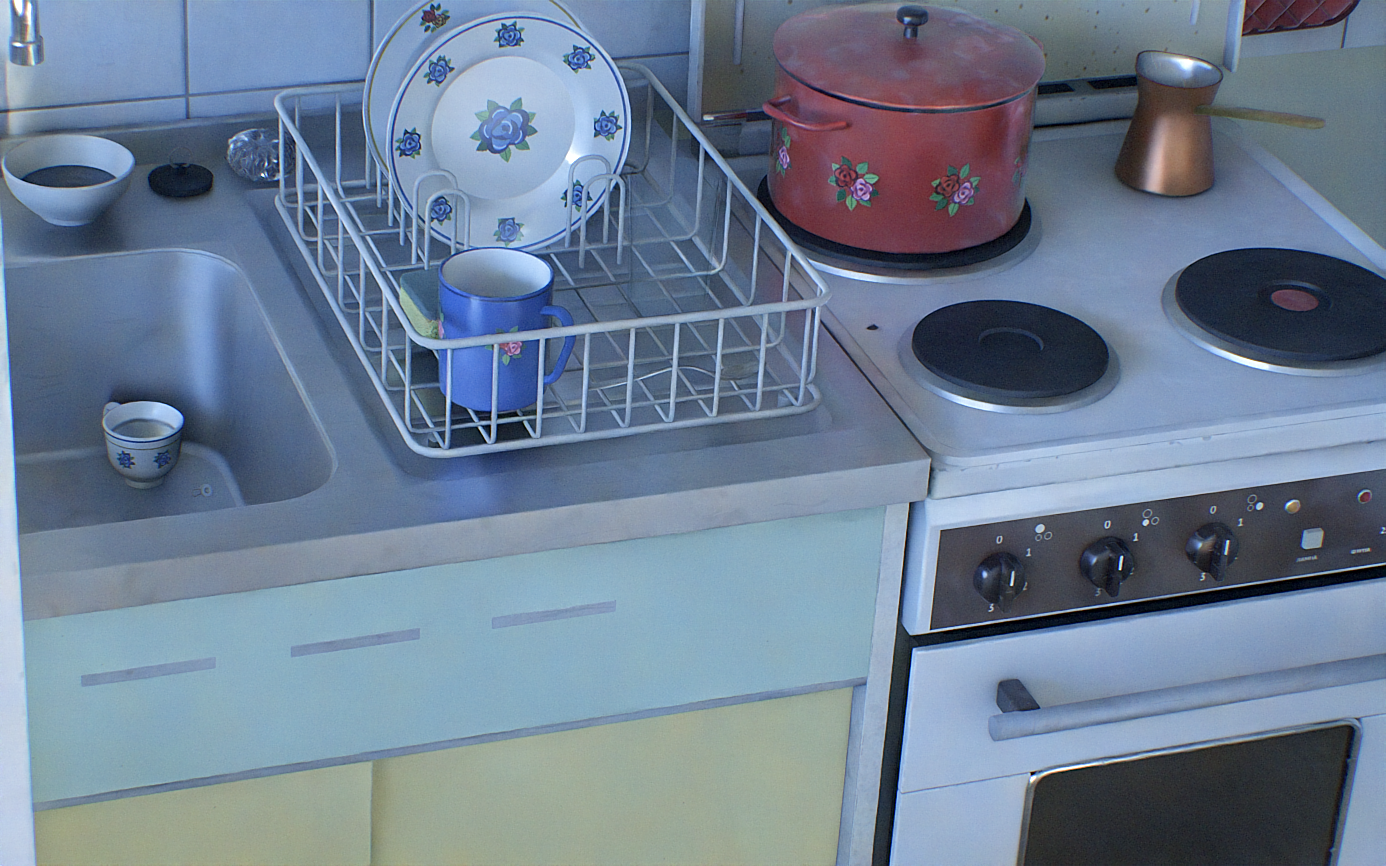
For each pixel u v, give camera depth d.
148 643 2.148
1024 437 2.320
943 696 2.376
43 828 2.200
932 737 2.392
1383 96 2.991
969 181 2.507
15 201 2.523
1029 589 2.353
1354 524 2.428
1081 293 2.523
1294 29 2.895
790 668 2.341
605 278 2.482
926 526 2.296
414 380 2.325
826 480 2.233
